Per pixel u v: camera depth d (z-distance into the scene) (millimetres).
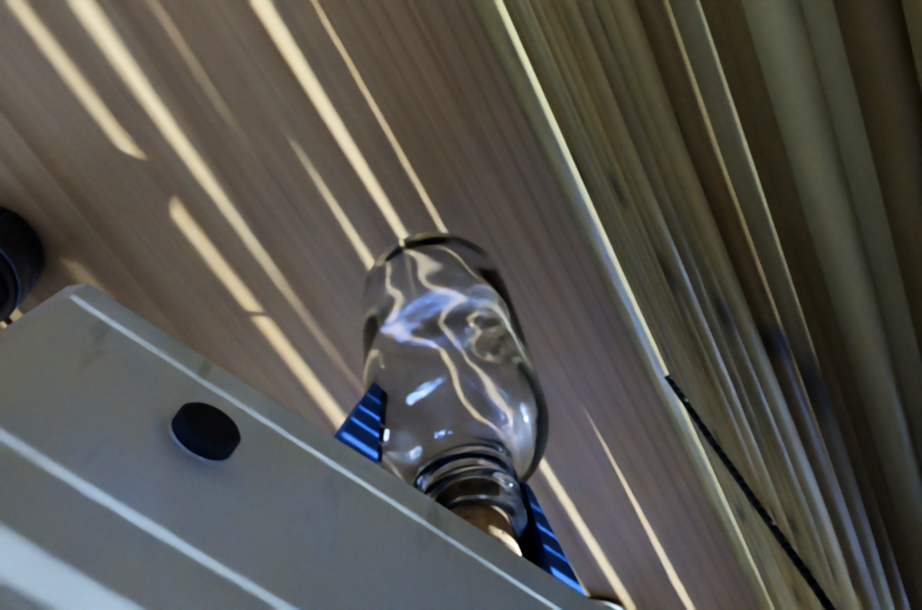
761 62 63
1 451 53
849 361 84
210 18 210
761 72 68
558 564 136
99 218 230
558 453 297
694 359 192
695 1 78
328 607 62
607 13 109
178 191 230
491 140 237
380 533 76
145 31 209
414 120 231
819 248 71
